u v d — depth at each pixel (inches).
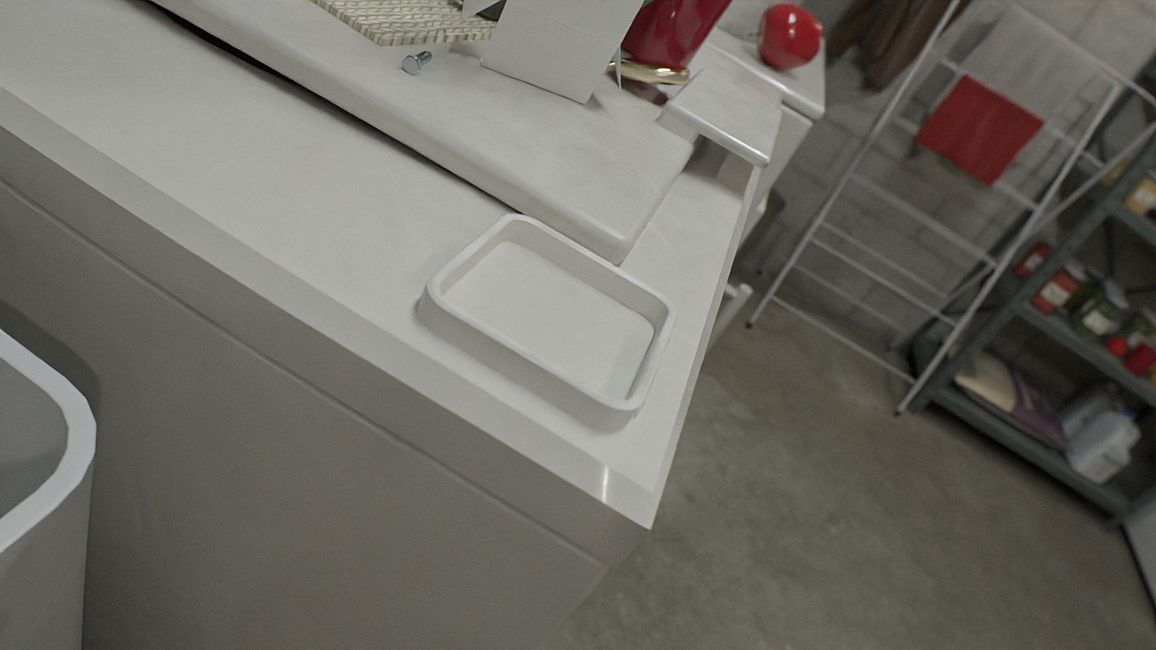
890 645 57.65
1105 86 78.96
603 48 14.17
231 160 9.44
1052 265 76.70
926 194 92.55
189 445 10.30
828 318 102.82
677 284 12.22
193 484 10.82
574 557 8.68
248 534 10.98
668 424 9.14
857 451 78.66
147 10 12.19
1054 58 77.09
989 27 79.12
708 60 24.70
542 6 13.39
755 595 55.84
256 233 8.54
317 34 12.21
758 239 103.25
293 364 8.62
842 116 91.36
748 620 53.56
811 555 62.24
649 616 50.08
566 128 13.76
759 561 58.96
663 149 15.27
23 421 8.50
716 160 18.59
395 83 11.98
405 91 11.90
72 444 7.65
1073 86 77.48
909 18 80.31
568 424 8.33
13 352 8.12
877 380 94.37
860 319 104.12
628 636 48.07
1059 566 78.66
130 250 8.63
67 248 9.07
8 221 9.27
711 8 19.32
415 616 10.52
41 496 7.04
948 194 91.59
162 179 8.52
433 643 10.74
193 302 8.69
